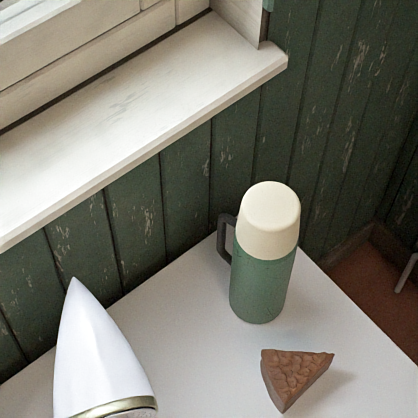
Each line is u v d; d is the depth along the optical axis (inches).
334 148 60.24
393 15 50.83
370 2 47.02
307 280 50.68
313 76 48.89
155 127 39.38
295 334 48.76
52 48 37.43
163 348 48.22
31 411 46.21
